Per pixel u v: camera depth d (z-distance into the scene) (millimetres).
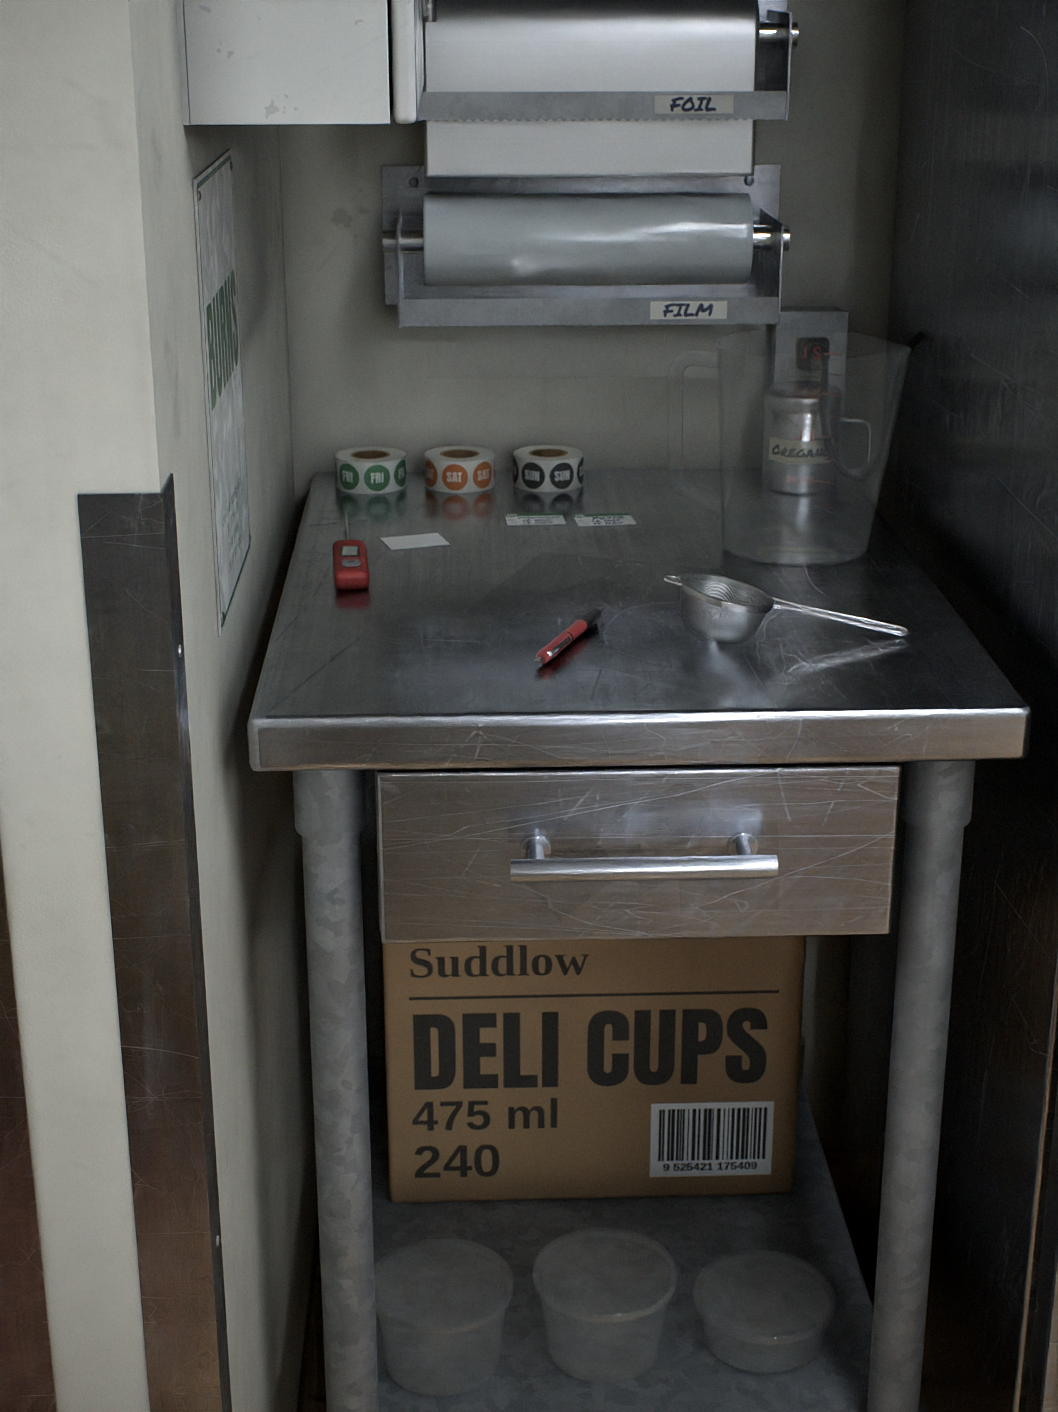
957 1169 1742
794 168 1954
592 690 1412
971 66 1643
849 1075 2226
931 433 1799
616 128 1821
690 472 2010
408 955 1824
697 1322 1747
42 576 1134
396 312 1985
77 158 1058
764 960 1840
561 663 1466
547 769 1395
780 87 1833
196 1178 1268
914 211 1853
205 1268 1291
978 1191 1671
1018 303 1515
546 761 1378
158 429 1118
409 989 1835
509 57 1799
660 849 1417
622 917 1433
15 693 1157
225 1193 1377
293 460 2031
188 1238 1283
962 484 1691
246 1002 1526
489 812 1402
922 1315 1588
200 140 1321
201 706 1286
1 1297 1292
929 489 1810
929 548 1813
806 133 1943
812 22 1909
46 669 1152
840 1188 2341
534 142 1822
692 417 2033
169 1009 1227
